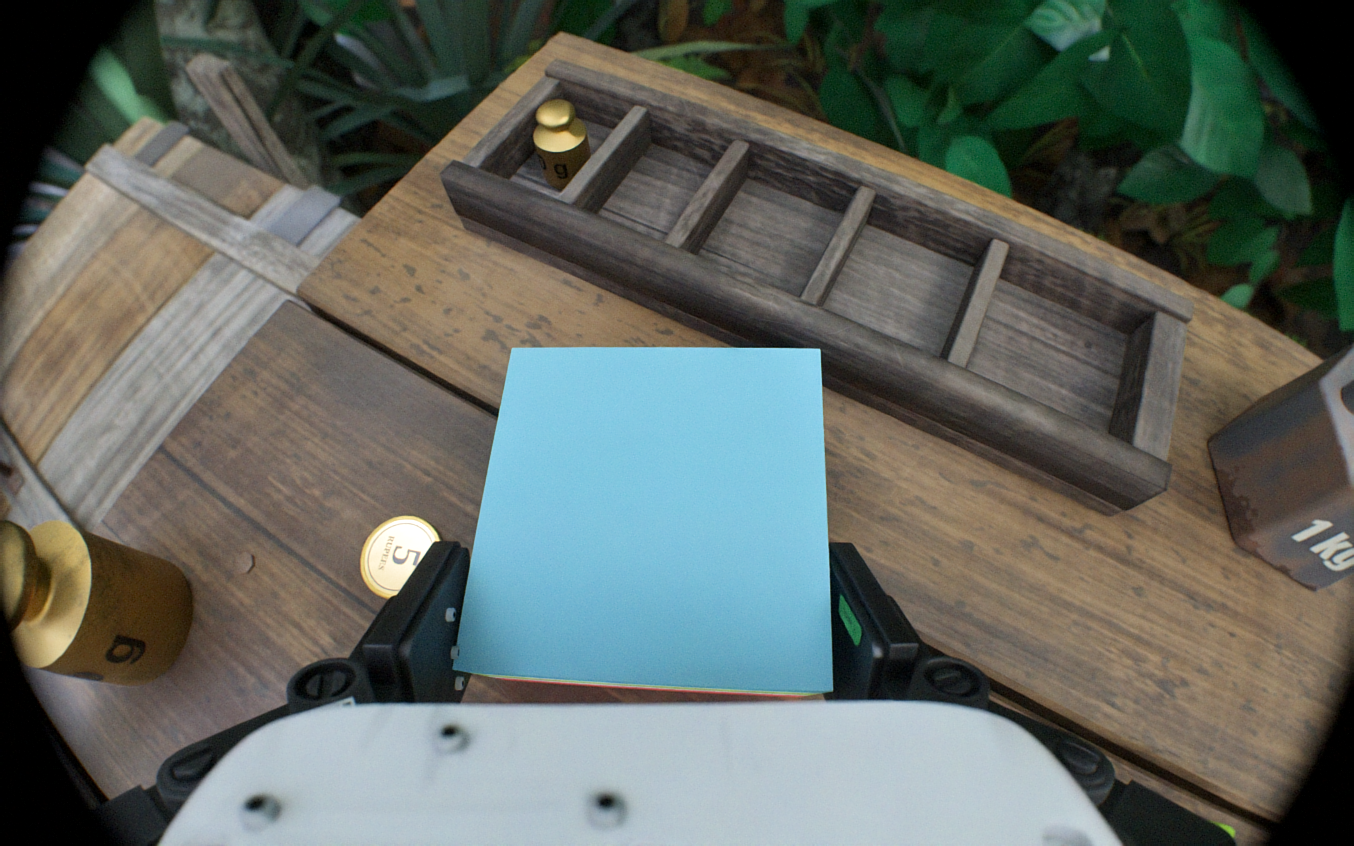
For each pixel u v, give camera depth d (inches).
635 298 7.80
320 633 6.28
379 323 7.87
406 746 2.46
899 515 6.78
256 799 2.06
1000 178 24.45
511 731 2.58
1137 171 27.32
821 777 2.40
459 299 8.00
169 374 16.76
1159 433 6.12
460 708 2.70
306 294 8.09
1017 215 8.57
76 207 19.98
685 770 2.41
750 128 7.81
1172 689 5.95
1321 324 44.42
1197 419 7.23
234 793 2.16
